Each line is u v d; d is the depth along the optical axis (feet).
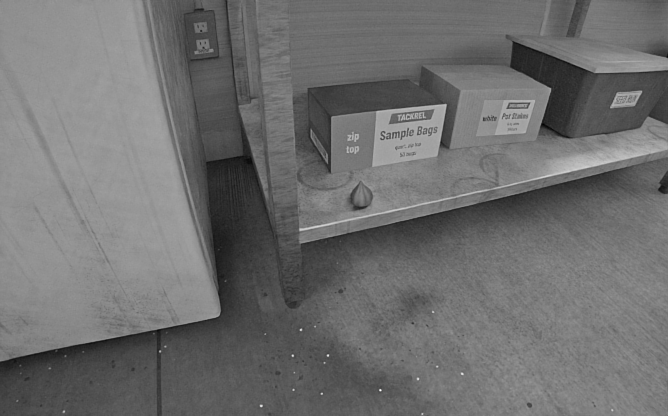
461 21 3.664
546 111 2.953
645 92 2.751
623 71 2.438
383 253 2.648
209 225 2.495
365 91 2.406
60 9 0.956
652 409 1.636
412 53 3.728
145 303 1.773
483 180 2.256
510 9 3.740
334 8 3.208
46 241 1.385
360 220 1.964
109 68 1.110
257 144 2.614
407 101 2.273
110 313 1.735
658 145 2.802
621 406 1.651
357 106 2.186
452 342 2.037
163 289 1.757
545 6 3.843
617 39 4.512
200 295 1.862
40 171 1.215
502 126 2.573
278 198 1.708
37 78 1.040
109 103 1.176
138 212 1.466
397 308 2.250
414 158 2.437
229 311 2.217
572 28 3.931
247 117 3.008
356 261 2.583
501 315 2.178
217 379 1.842
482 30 3.803
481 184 2.219
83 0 0.965
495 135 2.609
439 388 1.807
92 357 1.887
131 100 1.200
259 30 1.245
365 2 3.257
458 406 1.718
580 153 2.608
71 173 1.266
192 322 2.137
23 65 1.004
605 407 1.651
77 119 1.164
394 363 1.939
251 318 2.180
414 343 2.041
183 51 2.537
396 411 1.713
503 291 2.337
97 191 1.347
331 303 2.284
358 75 3.695
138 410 1.664
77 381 1.760
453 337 2.065
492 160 2.468
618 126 2.934
